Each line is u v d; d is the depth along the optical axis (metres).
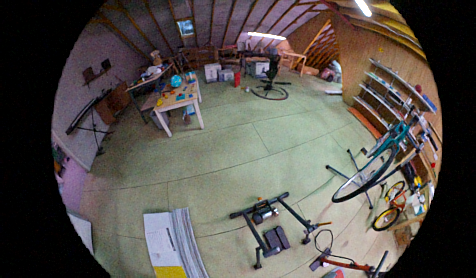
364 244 0.389
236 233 0.699
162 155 1.147
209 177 1.037
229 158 1.204
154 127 1.471
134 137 1.292
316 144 1.397
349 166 1.138
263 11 2.193
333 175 1.066
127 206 0.622
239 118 1.677
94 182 0.571
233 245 0.623
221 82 2.679
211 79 2.586
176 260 0.396
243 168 1.132
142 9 0.749
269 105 1.980
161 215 0.635
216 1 1.549
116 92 1.369
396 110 1.017
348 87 2.347
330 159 1.226
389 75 0.984
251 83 2.684
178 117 1.652
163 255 0.391
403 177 0.771
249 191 0.969
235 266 0.488
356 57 1.688
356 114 2.039
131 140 1.244
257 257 0.433
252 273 0.444
